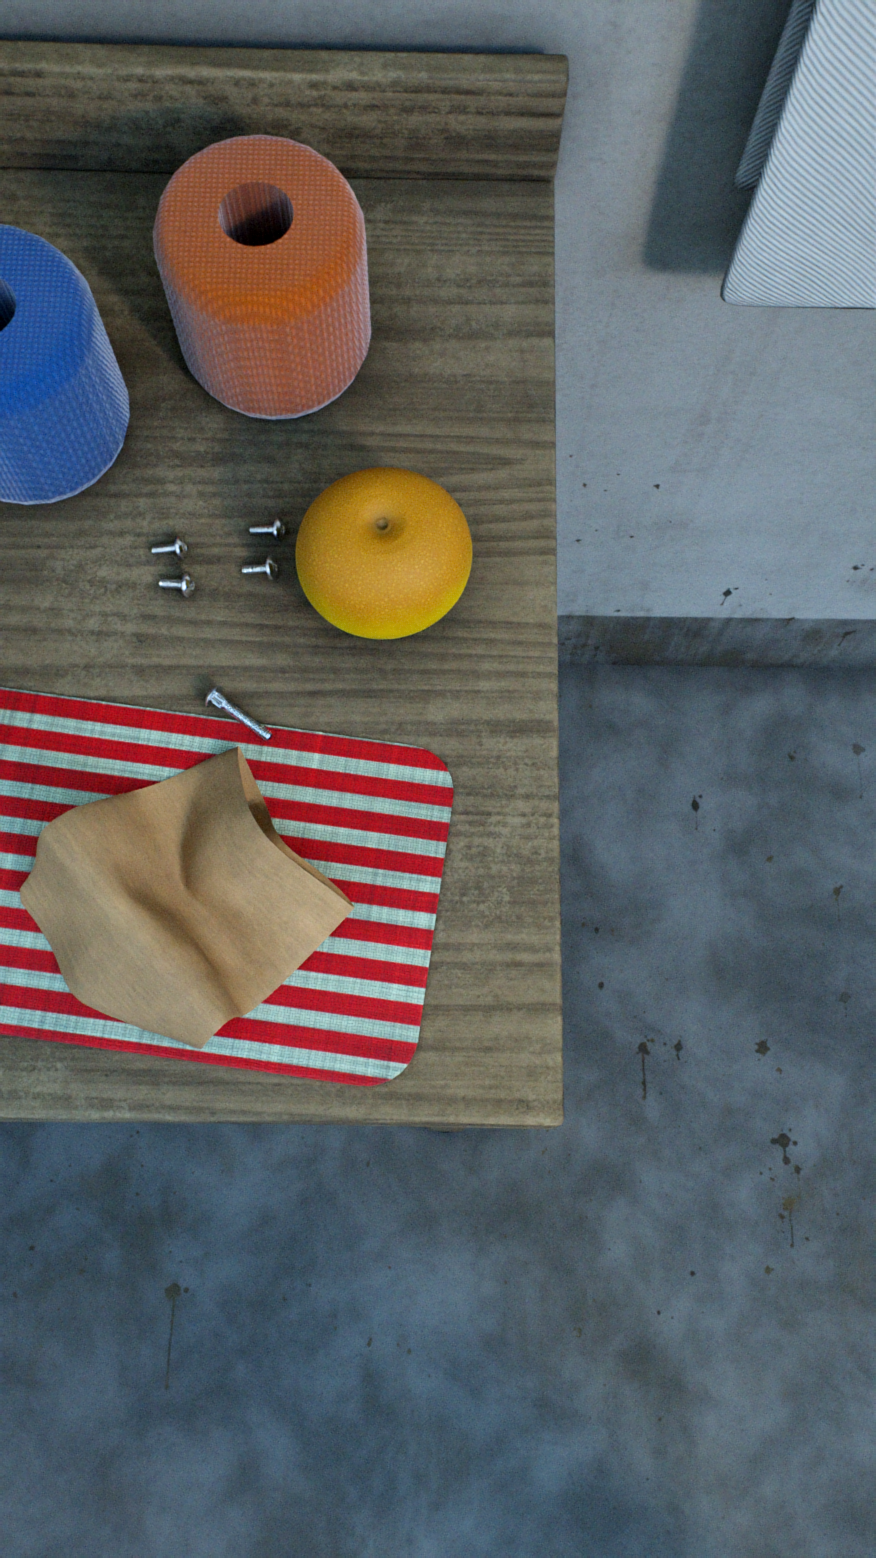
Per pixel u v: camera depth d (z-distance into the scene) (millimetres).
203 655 759
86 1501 1432
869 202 802
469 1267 1499
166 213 709
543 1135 1540
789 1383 1470
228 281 698
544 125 807
